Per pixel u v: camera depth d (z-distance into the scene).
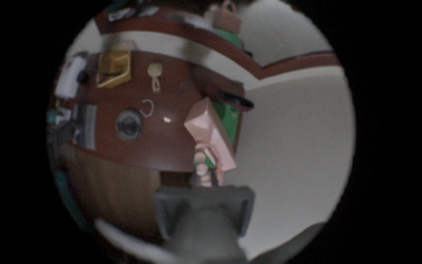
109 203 0.706
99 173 0.686
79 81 0.109
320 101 0.129
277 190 0.259
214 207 0.064
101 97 0.220
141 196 0.962
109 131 0.254
